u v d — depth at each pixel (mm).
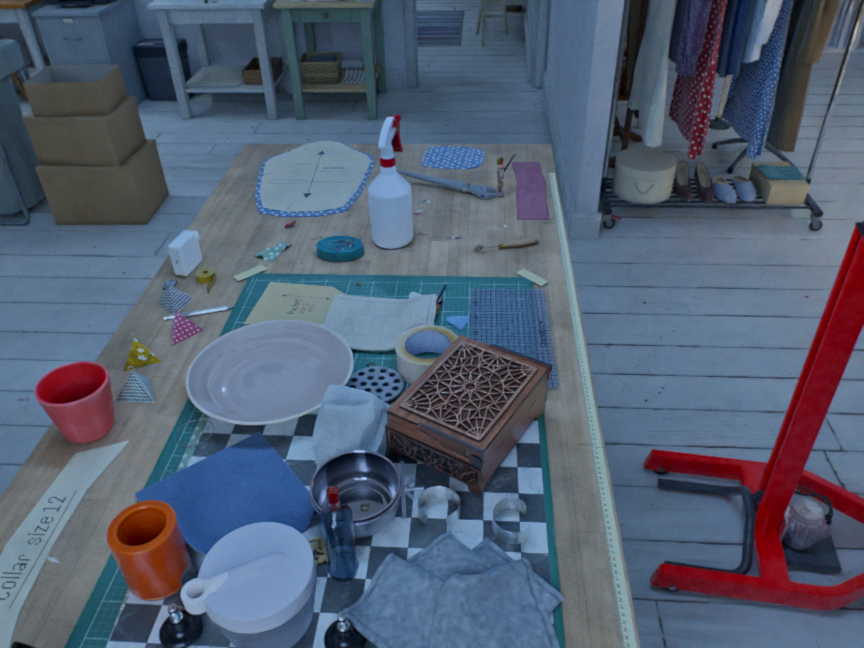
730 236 3448
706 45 3058
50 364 2782
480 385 1082
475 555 921
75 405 1080
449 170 1943
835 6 2793
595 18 2920
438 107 4972
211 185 4048
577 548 963
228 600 780
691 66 3027
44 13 4601
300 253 1606
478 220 1711
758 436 2384
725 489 2149
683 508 2153
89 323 2996
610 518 1000
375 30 4976
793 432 1766
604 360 2721
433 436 1014
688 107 3275
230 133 4675
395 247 1604
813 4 2852
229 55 5259
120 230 3645
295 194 1838
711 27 3005
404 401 1058
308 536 984
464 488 1045
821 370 1646
